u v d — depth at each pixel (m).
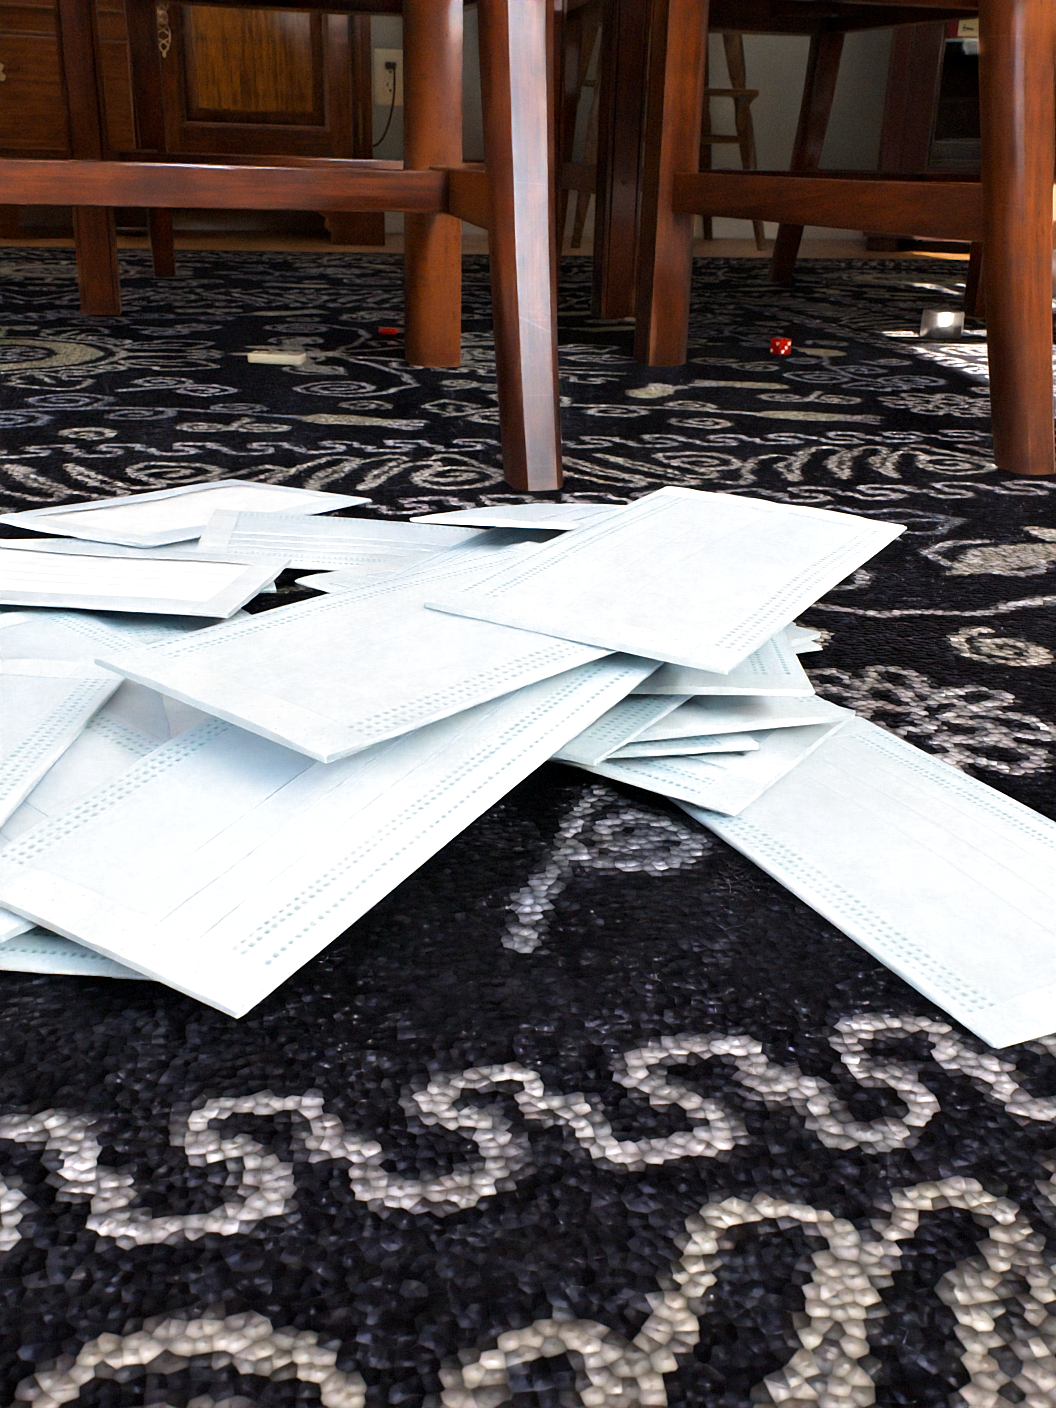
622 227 1.683
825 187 1.087
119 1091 0.299
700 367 1.345
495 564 0.484
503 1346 0.238
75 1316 0.242
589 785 0.449
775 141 3.508
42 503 0.774
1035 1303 0.251
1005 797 0.443
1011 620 0.624
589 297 1.963
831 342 1.553
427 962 0.349
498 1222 0.265
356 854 0.338
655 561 0.468
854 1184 0.278
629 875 0.394
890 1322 0.246
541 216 0.825
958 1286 0.254
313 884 0.330
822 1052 0.318
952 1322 0.246
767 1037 0.323
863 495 0.849
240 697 0.366
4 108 2.688
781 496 0.841
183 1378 0.230
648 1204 0.271
